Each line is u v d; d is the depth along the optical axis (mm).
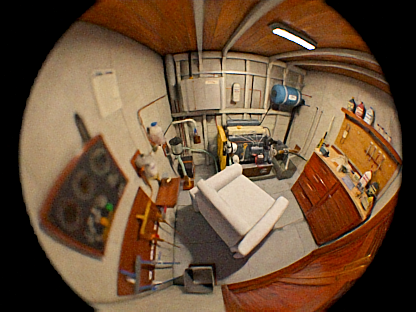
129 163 622
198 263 914
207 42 811
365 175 404
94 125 326
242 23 385
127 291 173
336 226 555
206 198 857
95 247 172
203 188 880
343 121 760
